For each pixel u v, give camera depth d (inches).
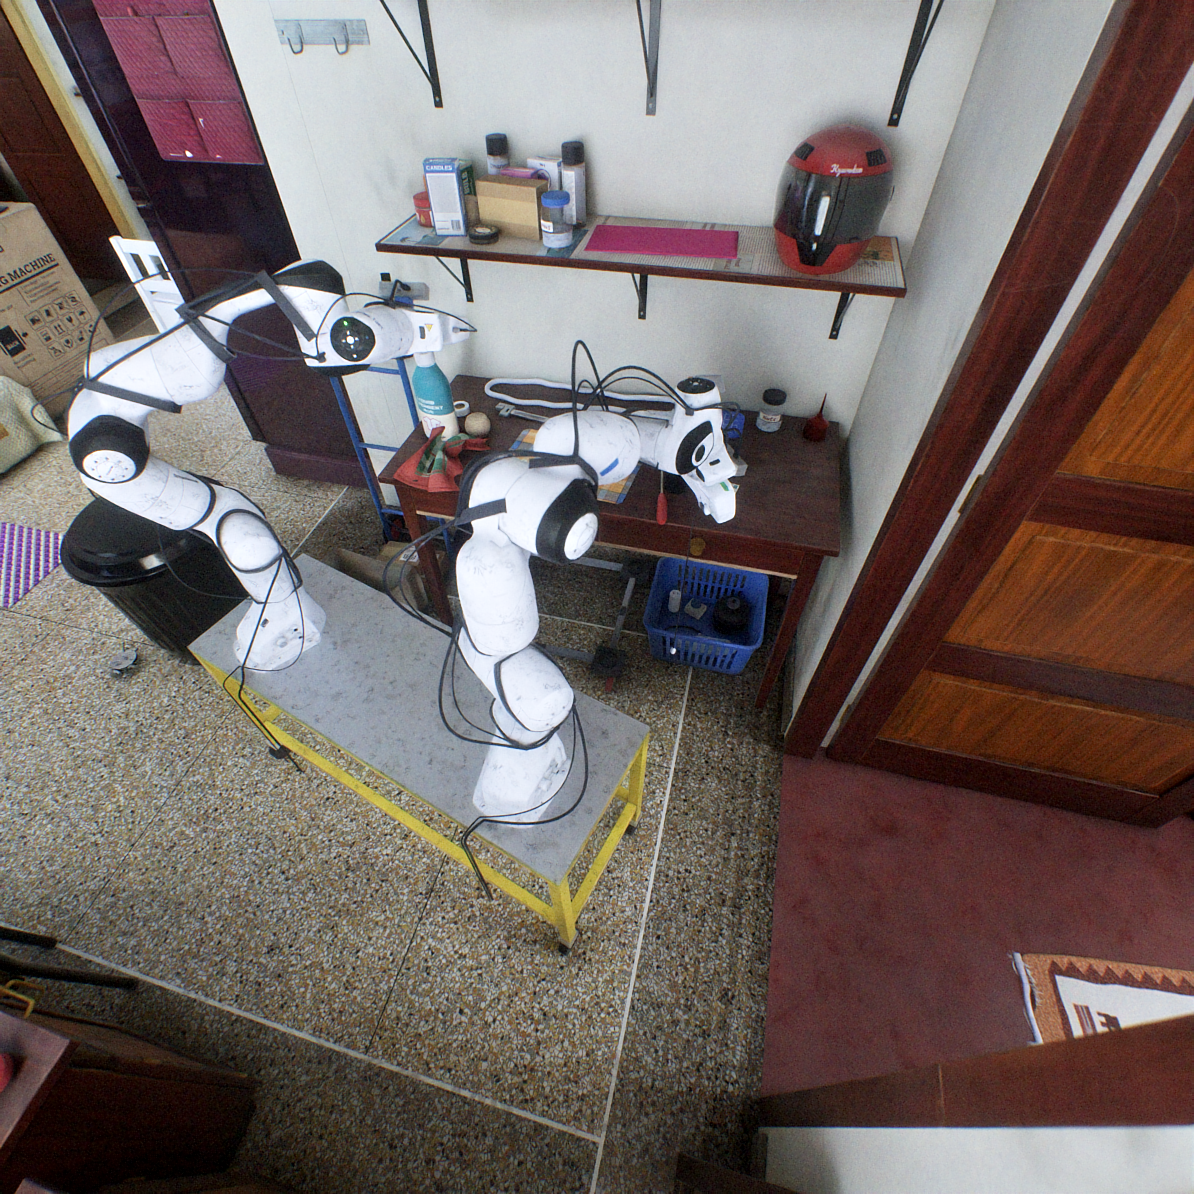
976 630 53.86
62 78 141.72
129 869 68.14
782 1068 55.57
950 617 53.32
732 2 47.52
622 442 35.16
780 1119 46.61
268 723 71.15
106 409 37.88
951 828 69.62
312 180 66.00
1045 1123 18.27
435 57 55.06
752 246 55.03
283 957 62.21
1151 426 37.72
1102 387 36.70
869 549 52.46
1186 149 28.19
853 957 61.34
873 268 51.43
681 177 57.17
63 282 125.98
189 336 37.75
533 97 55.48
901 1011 58.24
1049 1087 18.42
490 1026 58.11
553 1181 50.83
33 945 61.15
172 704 82.32
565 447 32.77
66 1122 34.69
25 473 117.12
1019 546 46.81
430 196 55.39
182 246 84.86
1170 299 32.61
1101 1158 15.90
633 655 86.38
